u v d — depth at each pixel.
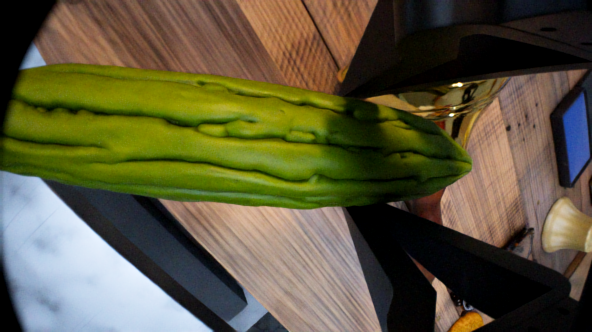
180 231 0.867
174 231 0.816
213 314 0.407
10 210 0.235
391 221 0.101
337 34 0.185
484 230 0.305
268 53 0.170
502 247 0.330
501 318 0.059
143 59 0.142
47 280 0.265
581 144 0.341
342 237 0.225
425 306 0.063
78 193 0.302
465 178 0.272
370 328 0.264
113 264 0.294
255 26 0.163
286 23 0.170
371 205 0.111
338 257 0.228
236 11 0.156
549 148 0.330
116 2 0.129
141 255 0.343
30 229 0.249
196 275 0.829
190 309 0.351
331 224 0.218
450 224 0.278
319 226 0.214
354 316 0.251
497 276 0.077
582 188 0.401
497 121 0.274
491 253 0.081
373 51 0.067
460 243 0.086
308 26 0.176
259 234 0.195
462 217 0.283
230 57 0.161
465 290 0.085
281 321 0.219
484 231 0.306
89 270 0.284
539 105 0.301
